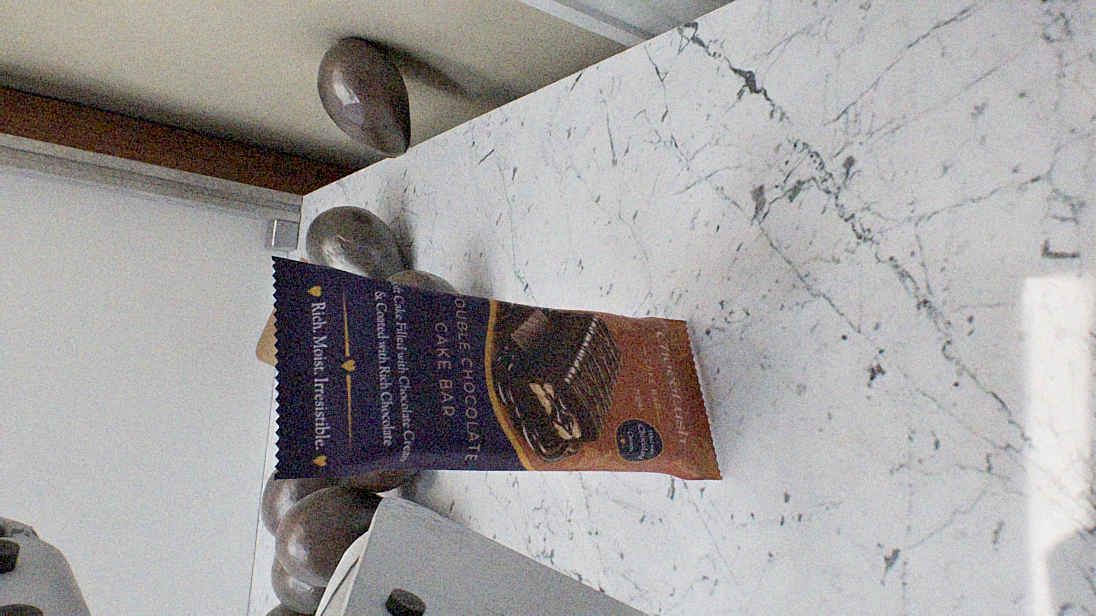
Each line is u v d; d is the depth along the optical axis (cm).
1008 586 25.7
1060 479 24.9
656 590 38.0
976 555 26.6
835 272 32.3
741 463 34.9
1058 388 25.3
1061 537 24.7
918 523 28.3
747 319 35.7
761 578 33.4
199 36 66.0
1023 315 26.4
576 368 32.0
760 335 35.0
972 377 27.5
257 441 86.0
